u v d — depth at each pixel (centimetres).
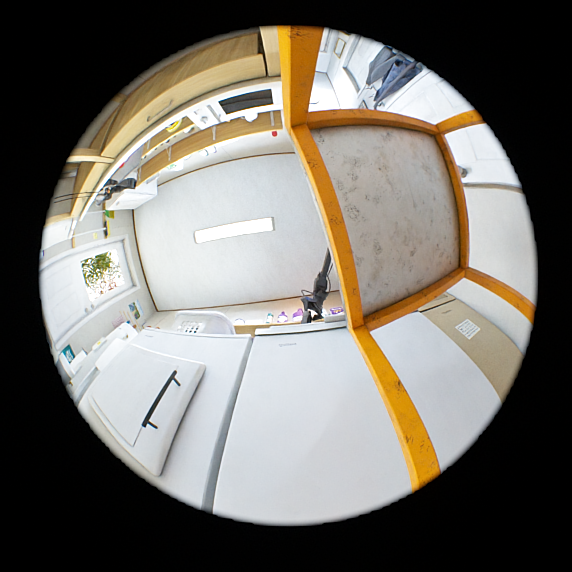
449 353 22.6
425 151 16.2
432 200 20.0
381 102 60.9
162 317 192.2
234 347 46.2
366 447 11.8
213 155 133.8
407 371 24.8
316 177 18.2
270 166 170.3
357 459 9.9
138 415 11.8
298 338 45.5
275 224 196.4
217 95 20.9
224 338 51.0
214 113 35.1
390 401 11.2
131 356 30.2
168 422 14.7
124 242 146.4
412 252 24.0
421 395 17.1
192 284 208.1
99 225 86.2
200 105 22.8
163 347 43.2
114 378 17.6
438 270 25.0
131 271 162.6
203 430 17.5
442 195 19.2
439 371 19.8
